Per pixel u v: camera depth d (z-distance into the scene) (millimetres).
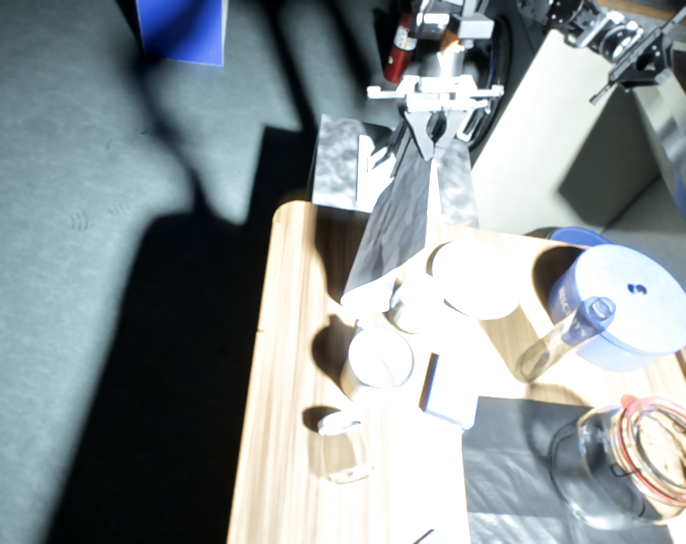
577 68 1309
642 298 774
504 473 663
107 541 1144
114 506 1186
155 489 1223
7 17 2109
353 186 1289
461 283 824
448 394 691
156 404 1338
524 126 1469
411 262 837
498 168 1611
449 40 542
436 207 1292
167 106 2001
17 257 1498
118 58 2107
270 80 2230
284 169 1932
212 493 1244
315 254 806
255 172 1893
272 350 697
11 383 1294
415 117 599
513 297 818
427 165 647
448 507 624
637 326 741
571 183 1657
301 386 675
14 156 1707
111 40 2165
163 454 1272
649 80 751
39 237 1551
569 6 893
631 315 750
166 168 1815
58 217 1606
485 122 1586
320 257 805
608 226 1836
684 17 1195
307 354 704
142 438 1283
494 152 1556
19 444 1219
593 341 760
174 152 1867
